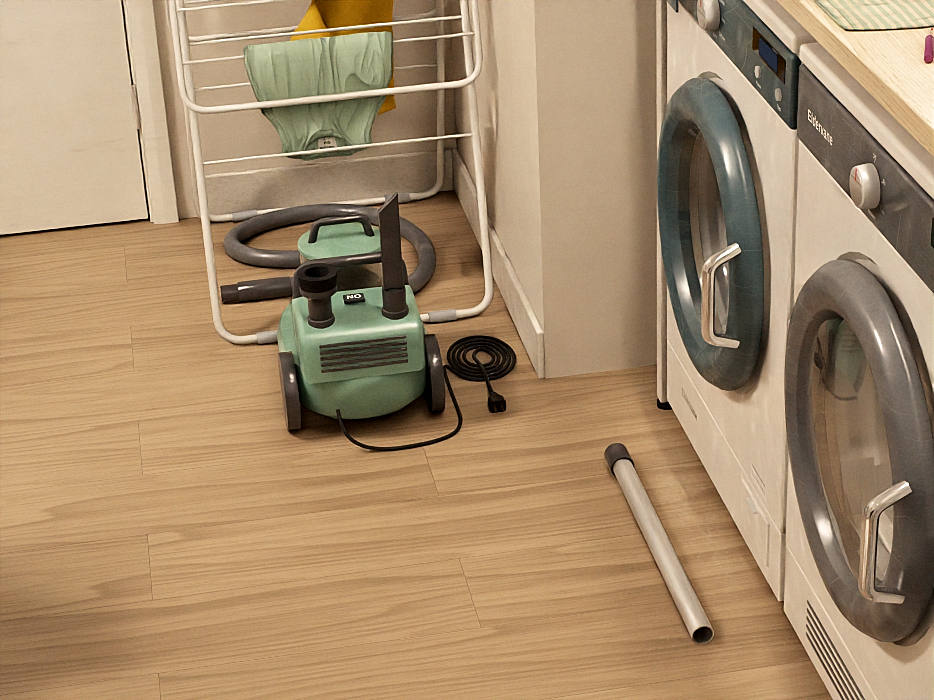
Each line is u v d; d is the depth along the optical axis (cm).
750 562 303.2
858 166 228.6
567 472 327.7
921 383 221.3
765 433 286.2
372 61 359.9
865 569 223.4
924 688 234.2
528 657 285.1
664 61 315.6
